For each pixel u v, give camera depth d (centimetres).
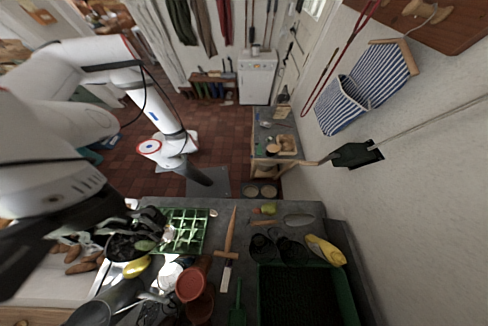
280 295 46.7
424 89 30.1
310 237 53.1
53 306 46.5
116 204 17.5
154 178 164.0
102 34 284.6
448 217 25.9
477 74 23.2
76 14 169.3
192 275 39.3
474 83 23.5
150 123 219.5
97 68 34.7
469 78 24.0
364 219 43.9
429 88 29.3
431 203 28.3
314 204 64.3
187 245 55.3
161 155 63.2
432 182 28.3
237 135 203.3
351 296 41.1
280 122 107.6
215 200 65.7
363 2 44.6
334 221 52.9
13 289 9.1
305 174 87.7
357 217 46.6
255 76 187.2
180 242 54.2
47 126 12.5
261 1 146.6
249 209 63.2
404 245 32.8
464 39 23.4
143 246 20.8
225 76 208.5
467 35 23.1
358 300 40.9
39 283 55.8
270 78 189.6
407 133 30.9
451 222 25.5
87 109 18.7
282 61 158.3
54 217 13.0
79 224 14.5
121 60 35.2
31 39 143.4
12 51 169.4
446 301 25.8
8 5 125.6
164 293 47.4
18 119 10.6
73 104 17.9
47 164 11.8
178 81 245.6
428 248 28.5
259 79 191.5
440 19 25.9
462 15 23.7
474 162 23.2
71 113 15.7
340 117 44.1
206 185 147.7
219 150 187.5
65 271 62.7
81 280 58.6
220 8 144.7
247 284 48.6
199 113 233.0
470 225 23.4
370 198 42.1
